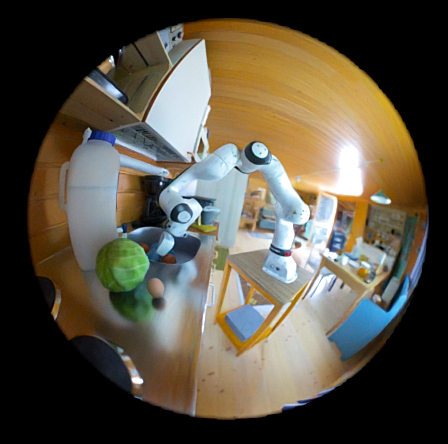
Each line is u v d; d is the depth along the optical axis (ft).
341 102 1.076
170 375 0.172
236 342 1.864
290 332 2.383
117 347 0.172
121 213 1.732
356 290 1.689
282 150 5.839
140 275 0.611
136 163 1.644
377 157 1.762
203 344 1.956
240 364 1.428
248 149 1.298
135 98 0.578
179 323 0.543
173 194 1.429
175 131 1.392
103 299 0.412
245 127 4.424
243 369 1.270
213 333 2.387
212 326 2.637
